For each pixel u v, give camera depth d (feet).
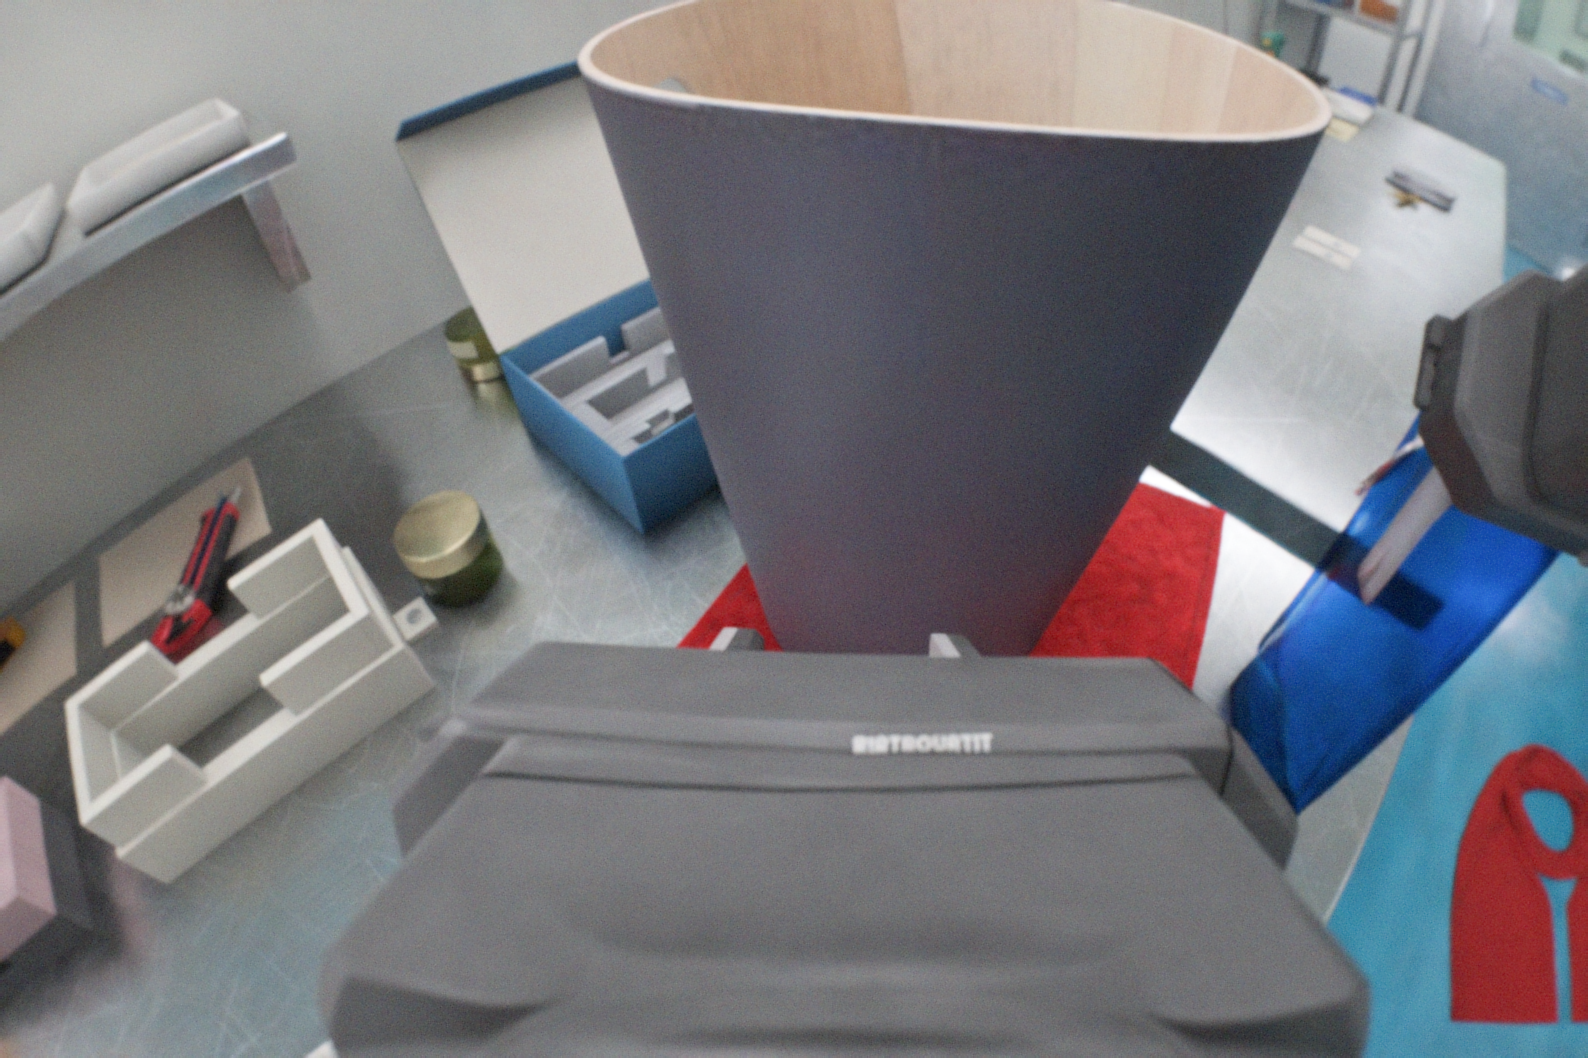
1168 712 0.258
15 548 1.412
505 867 0.181
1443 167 3.180
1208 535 1.352
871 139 0.411
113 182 0.880
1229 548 1.346
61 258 0.847
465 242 1.466
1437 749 3.400
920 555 0.776
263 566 1.149
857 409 0.619
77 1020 0.788
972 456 0.636
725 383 0.702
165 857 0.952
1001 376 0.554
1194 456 1.582
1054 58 0.873
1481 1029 2.323
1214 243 0.468
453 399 1.814
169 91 1.204
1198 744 0.243
